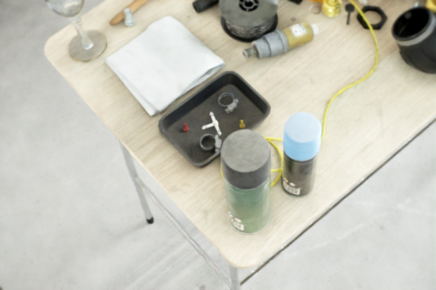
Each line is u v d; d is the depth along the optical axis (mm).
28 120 2036
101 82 1240
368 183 1895
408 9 1191
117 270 1818
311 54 1245
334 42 1254
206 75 1228
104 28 1293
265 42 1216
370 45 1248
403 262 1790
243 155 930
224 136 1174
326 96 1204
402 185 1887
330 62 1235
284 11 1291
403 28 1213
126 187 1924
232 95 1199
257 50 1218
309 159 1016
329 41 1256
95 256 1838
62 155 1978
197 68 1216
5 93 2083
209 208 1122
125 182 1931
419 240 1814
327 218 1855
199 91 1185
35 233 1875
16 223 1890
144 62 1240
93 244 1853
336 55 1241
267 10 1237
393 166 1914
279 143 1168
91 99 1225
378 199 1872
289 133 980
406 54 1176
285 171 1070
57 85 2086
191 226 1864
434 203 1859
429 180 1889
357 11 1283
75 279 1812
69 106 2050
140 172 1942
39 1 2238
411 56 1169
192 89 1223
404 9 1281
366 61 1233
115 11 1310
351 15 1280
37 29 2186
